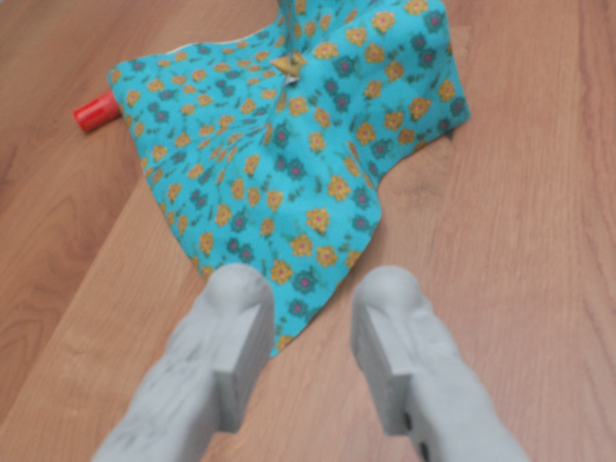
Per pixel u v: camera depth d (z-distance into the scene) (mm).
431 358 132
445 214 364
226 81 503
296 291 340
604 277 310
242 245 363
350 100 365
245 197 366
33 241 453
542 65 426
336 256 334
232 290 145
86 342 376
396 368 125
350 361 319
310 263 338
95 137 521
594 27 436
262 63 519
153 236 421
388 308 144
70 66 617
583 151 366
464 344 307
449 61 376
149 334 367
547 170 364
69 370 366
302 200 341
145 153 479
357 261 359
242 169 371
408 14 352
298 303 338
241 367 129
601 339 290
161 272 397
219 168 402
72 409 347
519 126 394
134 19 646
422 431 120
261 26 565
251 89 488
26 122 569
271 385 322
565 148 372
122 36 628
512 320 309
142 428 110
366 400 302
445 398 118
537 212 347
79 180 487
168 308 376
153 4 657
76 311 395
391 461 280
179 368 126
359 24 354
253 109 476
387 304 144
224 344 132
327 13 435
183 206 413
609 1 451
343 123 368
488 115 408
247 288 146
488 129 400
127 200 454
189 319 143
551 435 269
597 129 374
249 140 382
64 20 693
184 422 113
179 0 646
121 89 504
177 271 394
